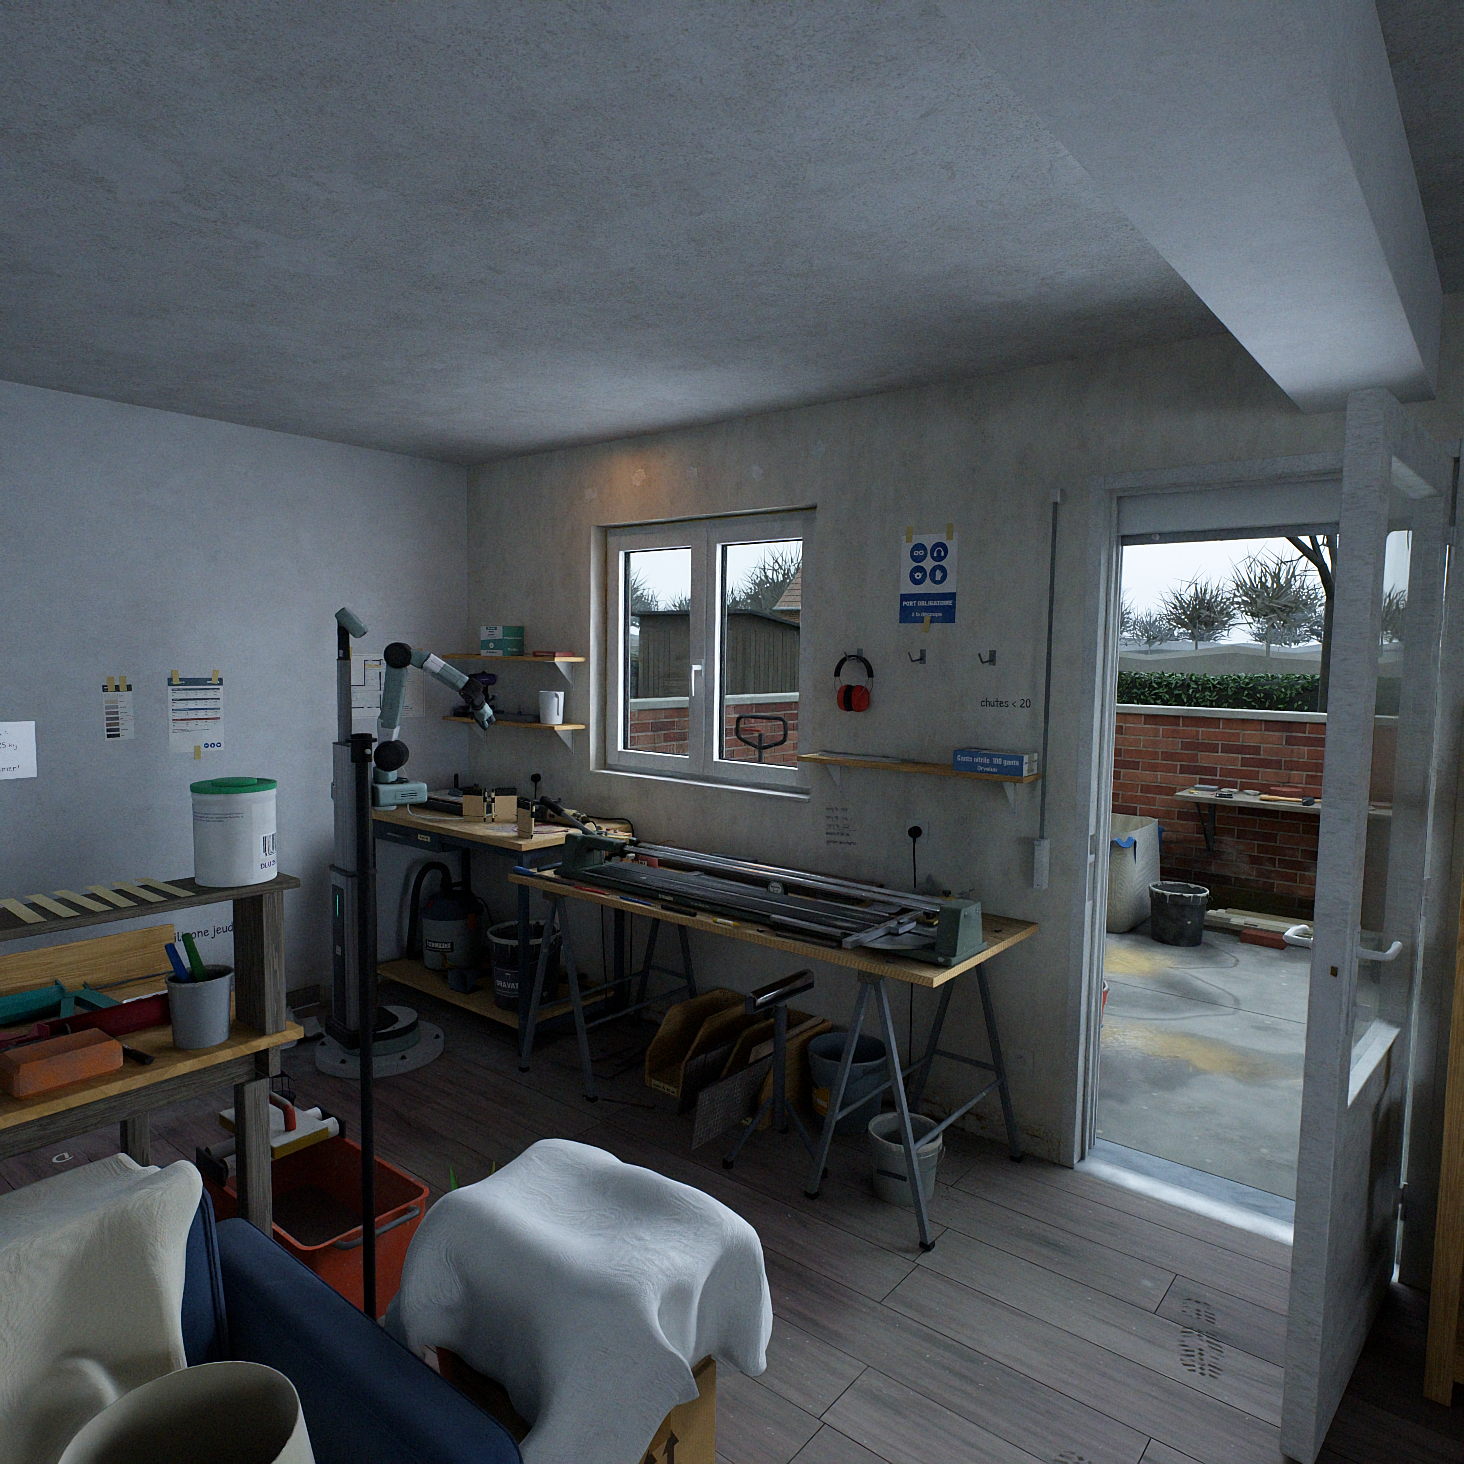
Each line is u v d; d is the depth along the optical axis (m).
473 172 1.843
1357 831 1.836
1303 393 2.362
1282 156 1.251
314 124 1.681
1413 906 2.387
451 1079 3.647
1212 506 2.823
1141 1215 2.828
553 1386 1.351
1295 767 5.715
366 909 1.771
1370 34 1.312
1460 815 2.413
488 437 4.166
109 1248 1.362
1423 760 2.359
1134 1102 3.545
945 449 3.225
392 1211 2.231
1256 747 5.838
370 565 4.476
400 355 3.010
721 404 3.548
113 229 2.122
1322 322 1.864
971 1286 2.498
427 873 4.815
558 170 1.830
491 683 4.752
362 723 4.495
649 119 1.649
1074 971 3.043
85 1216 1.342
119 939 2.136
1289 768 5.734
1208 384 2.717
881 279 2.339
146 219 2.070
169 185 1.914
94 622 3.632
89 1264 1.353
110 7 1.380
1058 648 3.023
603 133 1.696
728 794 3.891
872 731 3.458
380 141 1.735
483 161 1.800
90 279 2.418
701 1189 2.929
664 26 1.403
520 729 4.688
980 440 3.146
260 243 2.185
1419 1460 1.975
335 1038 3.755
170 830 3.882
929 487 3.268
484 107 1.620
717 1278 1.593
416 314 2.636
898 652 3.376
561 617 4.460
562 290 2.443
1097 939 3.077
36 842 3.533
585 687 4.384
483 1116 3.363
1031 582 3.065
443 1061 3.804
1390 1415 2.092
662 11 1.370
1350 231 1.467
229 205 1.997
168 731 3.854
